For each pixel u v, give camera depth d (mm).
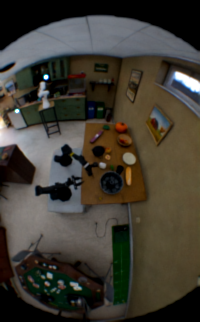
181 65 226
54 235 1307
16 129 2547
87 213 1589
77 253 1193
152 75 648
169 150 722
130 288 692
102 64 1487
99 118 2910
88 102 2623
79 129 2587
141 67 772
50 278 438
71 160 1393
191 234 340
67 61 1173
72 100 2086
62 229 1389
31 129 2532
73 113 2483
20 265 408
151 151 1034
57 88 1797
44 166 1942
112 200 1016
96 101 2678
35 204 1527
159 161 888
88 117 2848
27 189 1640
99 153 1086
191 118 400
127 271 1011
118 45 432
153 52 340
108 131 1538
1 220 1137
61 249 1189
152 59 476
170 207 666
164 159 804
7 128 2606
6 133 2446
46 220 1420
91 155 1271
